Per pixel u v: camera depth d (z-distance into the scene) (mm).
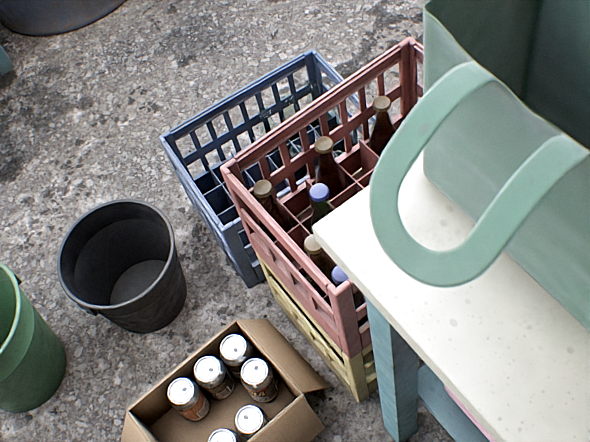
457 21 602
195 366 1412
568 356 637
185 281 1629
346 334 1115
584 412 609
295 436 1362
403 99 1328
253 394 1420
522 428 610
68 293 1423
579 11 617
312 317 1270
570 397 617
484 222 476
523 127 551
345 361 1249
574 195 546
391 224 529
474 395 632
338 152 1693
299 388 1351
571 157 459
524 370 636
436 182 739
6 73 2113
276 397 1475
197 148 1630
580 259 588
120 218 1565
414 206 741
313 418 1371
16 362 1356
